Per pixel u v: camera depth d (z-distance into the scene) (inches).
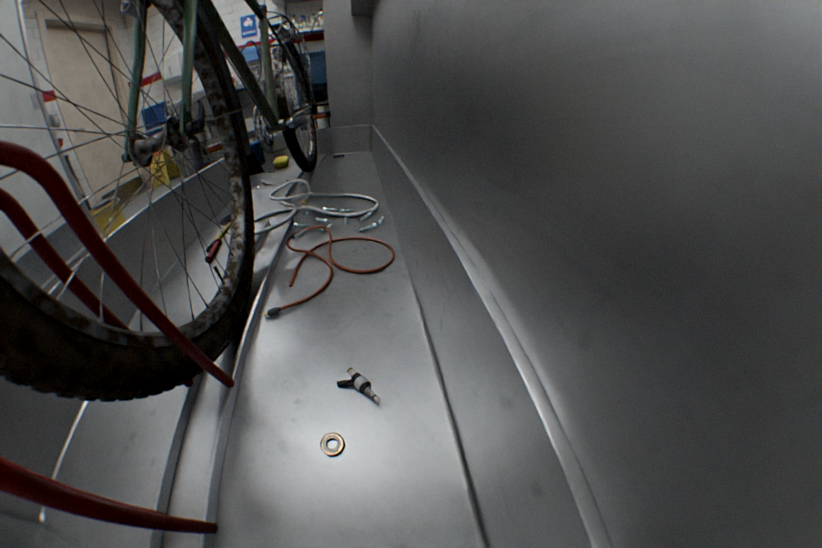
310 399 13.11
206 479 9.02
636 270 3.18
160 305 18.33
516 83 5.24
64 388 3.53
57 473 6.04
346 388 13.74
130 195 80.62
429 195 15.62
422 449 11.19
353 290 20.08
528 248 6.35
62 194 3.29
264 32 22.17
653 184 2.60
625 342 3.47
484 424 8.60
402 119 21.17
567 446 4.70
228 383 12.10
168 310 17.90
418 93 14.65
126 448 8.99
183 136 9.29
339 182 41.64
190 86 8.90
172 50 62.15
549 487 4.68
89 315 12.02
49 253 4.20
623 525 2.74
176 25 8.40
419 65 13.29
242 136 20.43
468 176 9.52
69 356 3.81
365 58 46.43
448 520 8.58
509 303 7.65
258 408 12.42
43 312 3.30
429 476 10.17
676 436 2.25
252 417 11.97
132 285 6.21
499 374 7.57
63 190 3.29
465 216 10.43
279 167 52.75
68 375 3.70
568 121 4.00
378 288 20.28
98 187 61.34
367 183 40.79
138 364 6.57
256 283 20.73
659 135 2.25
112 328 5.93
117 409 10.60
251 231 20.81
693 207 2.04
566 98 3.84
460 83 8.45
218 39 13.70
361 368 14.78
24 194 19.04
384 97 32.16
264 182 43.42
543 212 5.51
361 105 54.31
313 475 10.03
